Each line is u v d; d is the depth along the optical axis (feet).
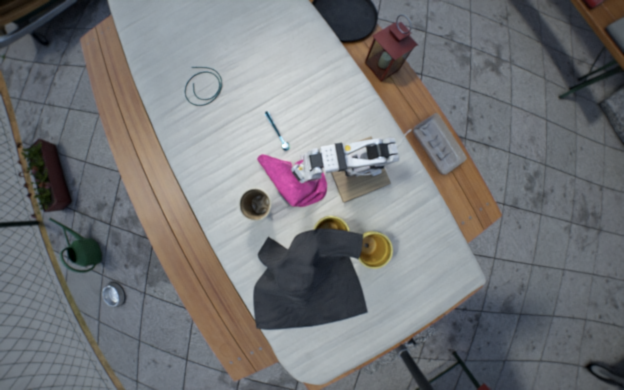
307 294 2.108
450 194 3.328
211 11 2.569
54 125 5.090
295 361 2.196
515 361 4.496
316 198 2.356
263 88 2.469
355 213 2.348
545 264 4.710
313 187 2.240
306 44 2.507
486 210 3.303
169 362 4.564
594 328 4.525
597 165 4.930
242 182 2.380
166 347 4.598
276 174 2.341
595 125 5.035
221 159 2.401
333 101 2.451
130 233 4.835
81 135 5.054
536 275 4.693
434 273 2.287
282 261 1.991
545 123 5.034
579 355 4.483
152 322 4.650
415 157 2.380
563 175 4.911
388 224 2.336
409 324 2.226
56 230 4.832
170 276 3.236
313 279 1.994
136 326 4.636
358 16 3.581
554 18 5.352
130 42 2.522
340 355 2.210
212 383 4.523
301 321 2.248
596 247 4.726
